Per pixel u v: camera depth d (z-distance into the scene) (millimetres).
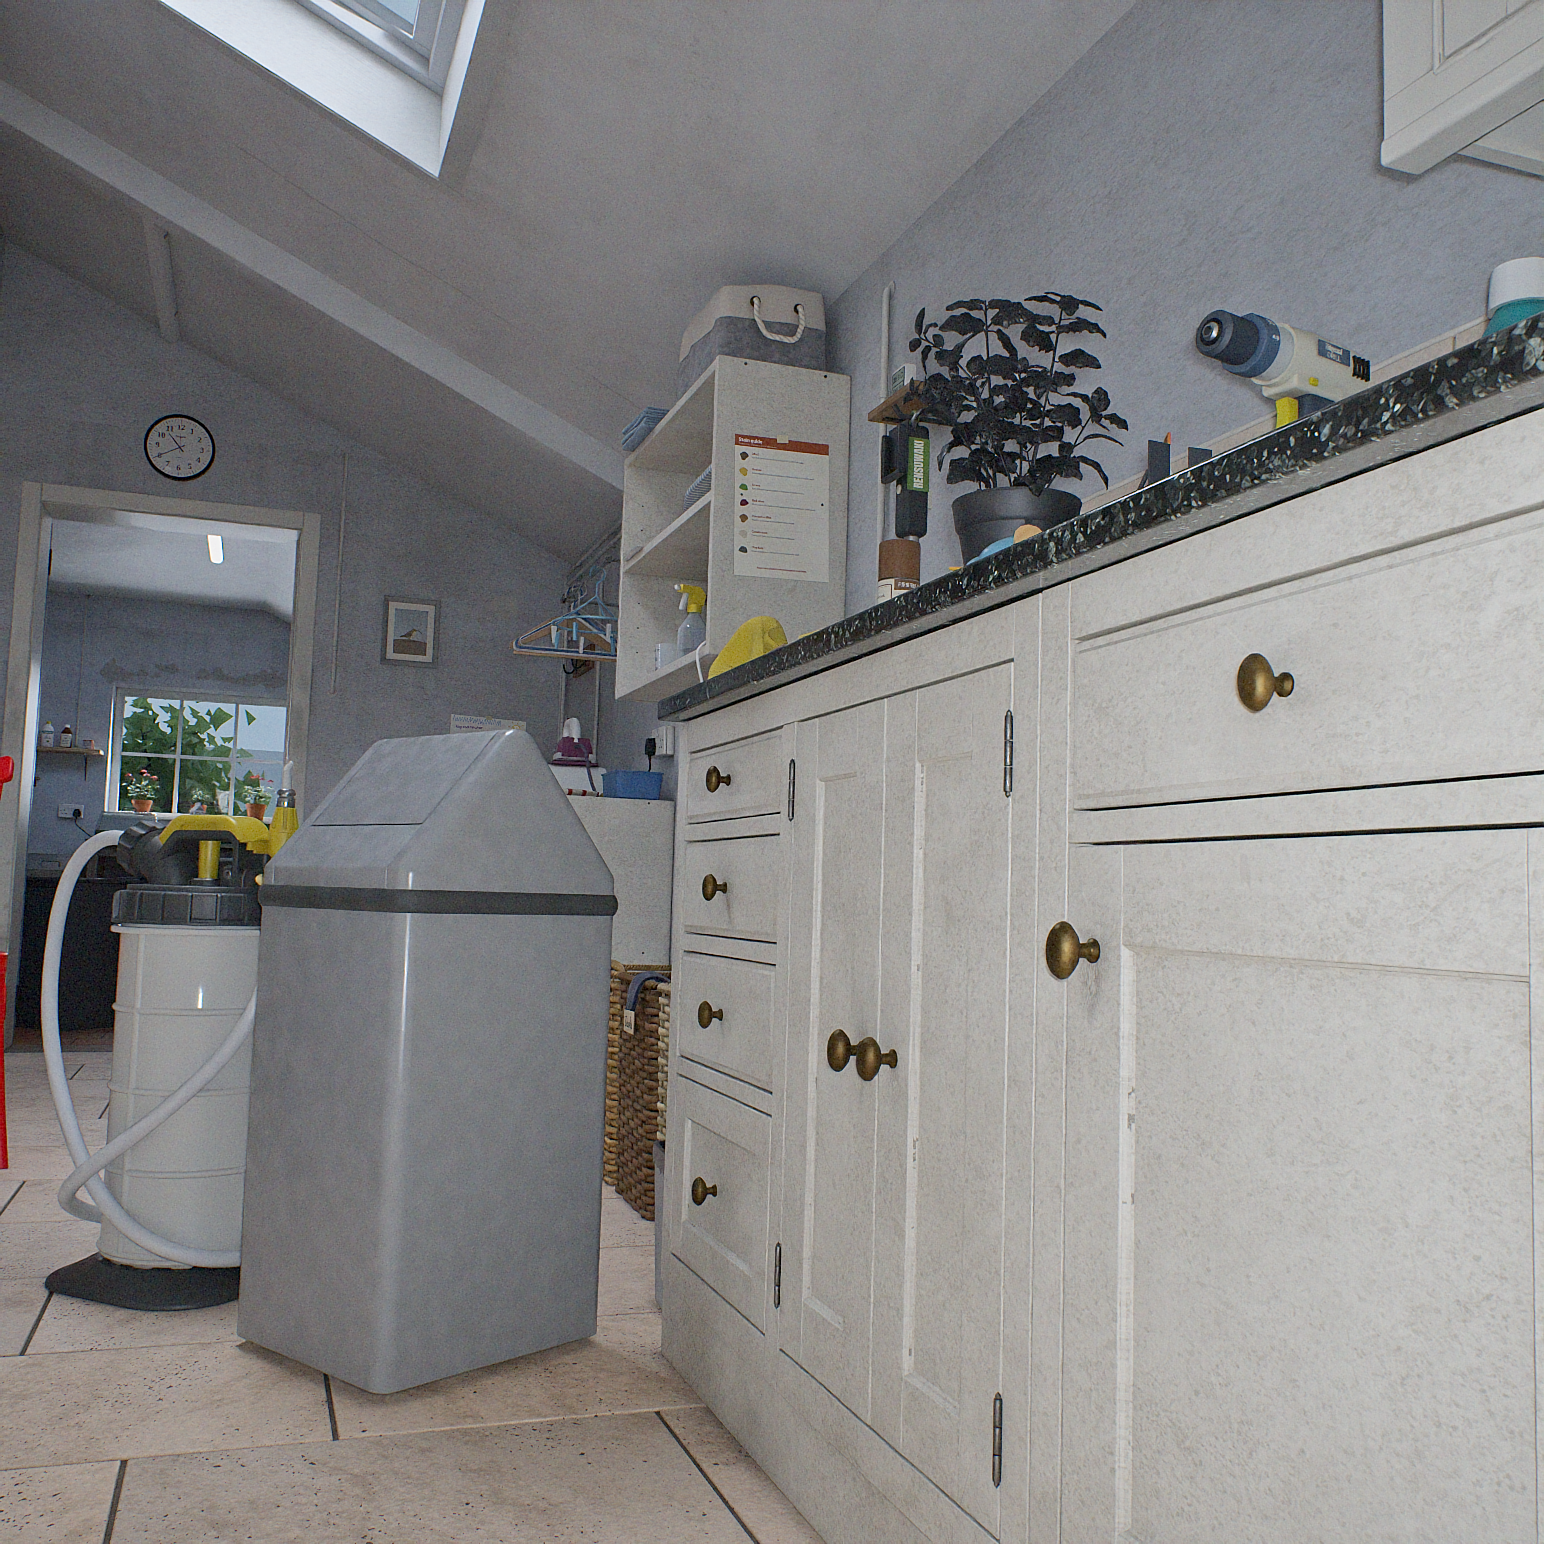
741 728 1787
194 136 3830
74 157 4077
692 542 3341
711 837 1877
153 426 5325
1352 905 778
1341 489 805
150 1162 2174
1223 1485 861
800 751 1587
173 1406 1713
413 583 5648
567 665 5792
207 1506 1442
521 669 5766
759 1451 1590
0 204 4936
